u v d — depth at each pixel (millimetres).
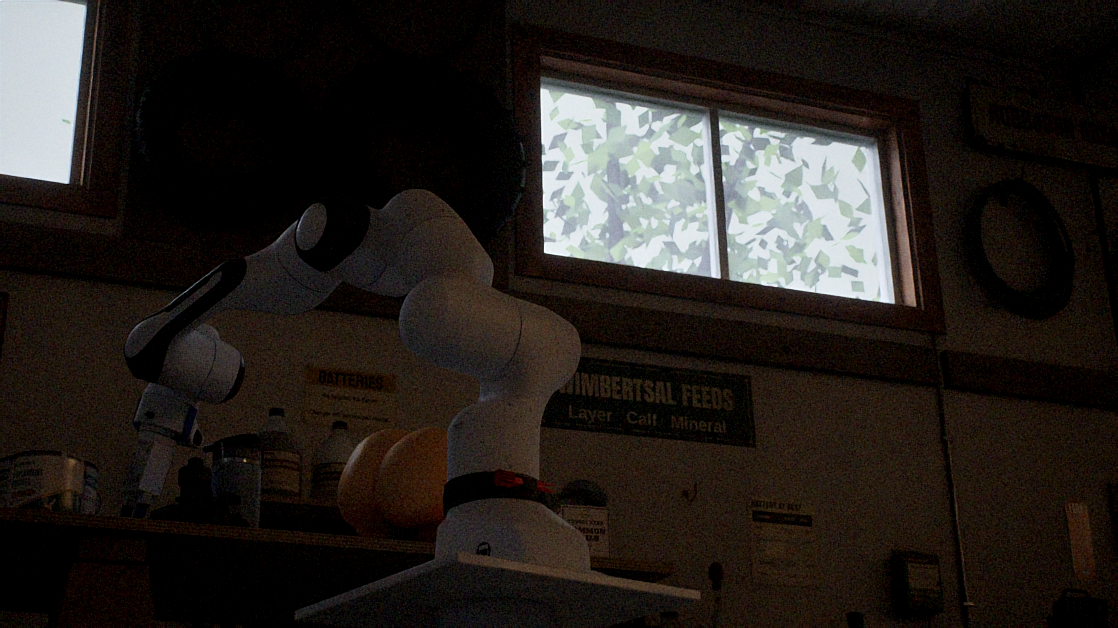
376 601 1869
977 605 5739
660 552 5356
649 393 5558
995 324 6239
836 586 5556
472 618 1857
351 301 5234
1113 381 6302
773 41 6348
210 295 2394
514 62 5834
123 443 4834
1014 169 6572
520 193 5448
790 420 5734
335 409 5116
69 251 4948
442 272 2043
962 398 6050
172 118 5100
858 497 5721
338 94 5307
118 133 5169
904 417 5920
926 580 5596
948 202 6377
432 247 2119
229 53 5249
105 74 5227
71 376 4850
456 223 2166
